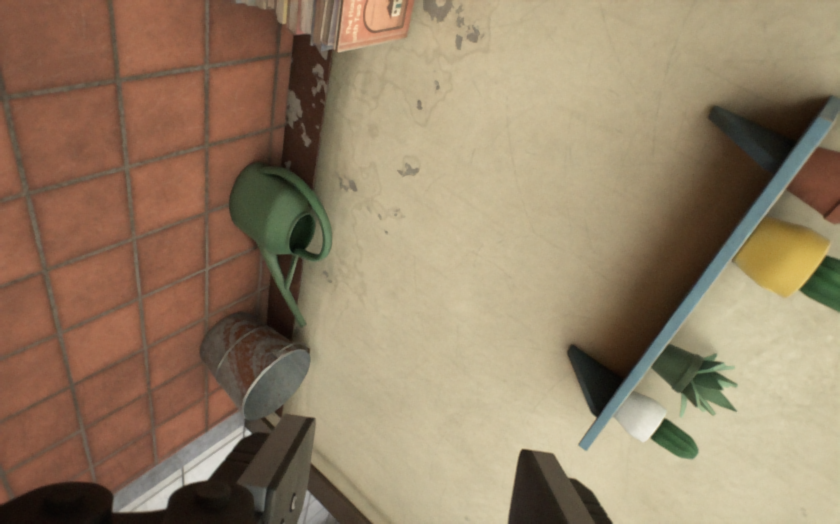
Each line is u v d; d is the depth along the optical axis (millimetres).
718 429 1083
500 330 1336
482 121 1151
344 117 1391
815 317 904
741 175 893
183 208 1420
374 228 1477
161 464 1998
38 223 1143
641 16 896
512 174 1154
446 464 1672
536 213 1153
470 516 1695
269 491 90
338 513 2081
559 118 1045
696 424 1108
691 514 1196
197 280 1610
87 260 1284
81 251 1258
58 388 1428
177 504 80
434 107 1212
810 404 960
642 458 1220
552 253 1166
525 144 1109
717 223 943
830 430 955
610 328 1147
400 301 1522
